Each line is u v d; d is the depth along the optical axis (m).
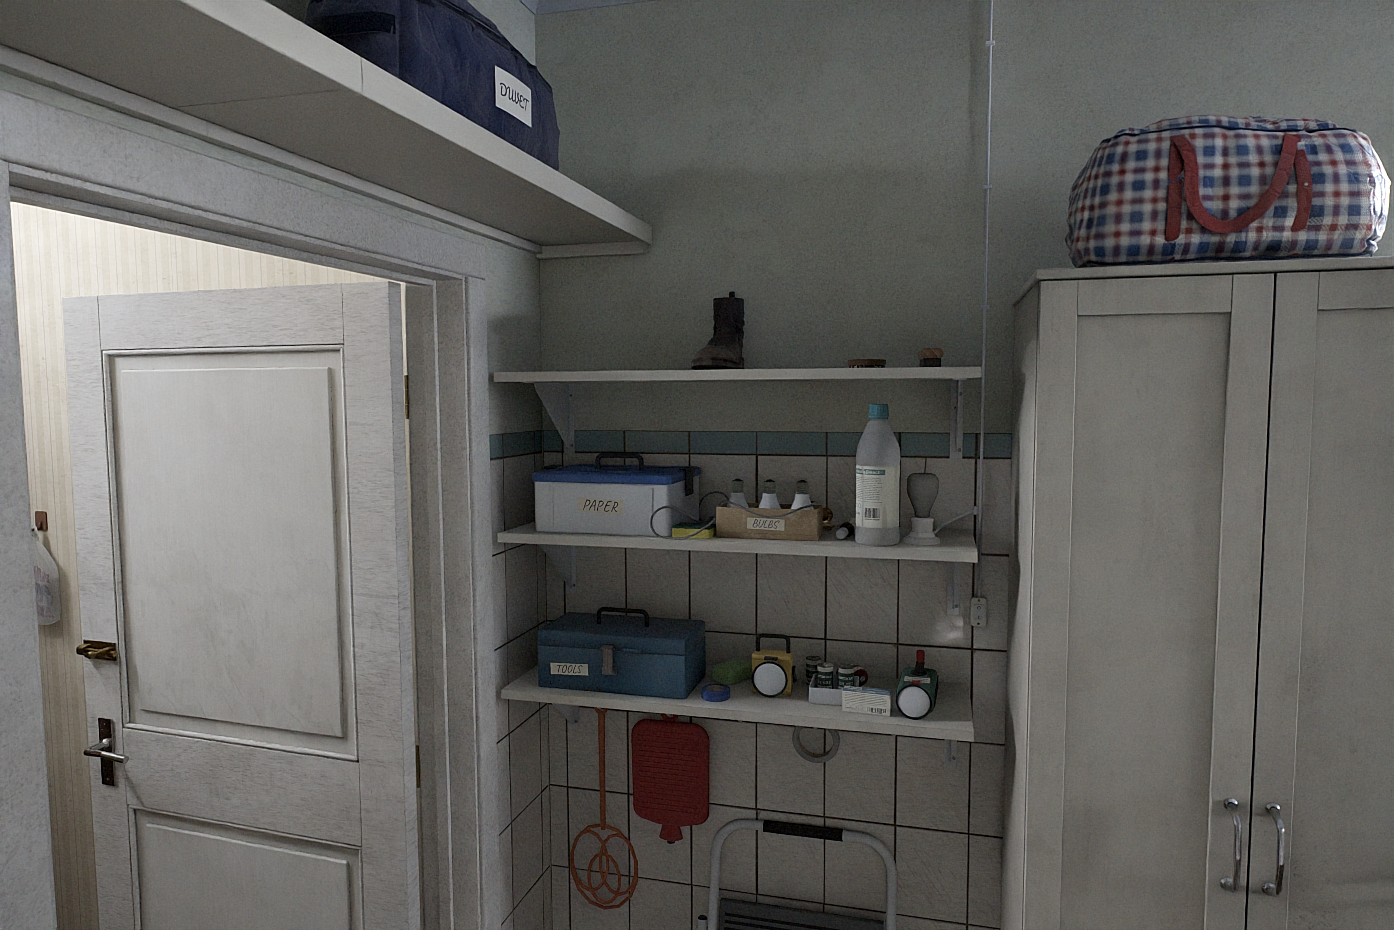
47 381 2.480
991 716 1.893
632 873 2.137
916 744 1.938
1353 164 1.366
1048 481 1.403
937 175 1.838
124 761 1.967
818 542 1.715
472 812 1.822
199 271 2.322
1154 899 1.418
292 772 1.893
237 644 1.921
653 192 1.994
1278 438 1.316
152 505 1.965
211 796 1.969
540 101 1.499
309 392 1.812
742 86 1.926
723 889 2.082
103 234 2.392
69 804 2.580
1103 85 1.746
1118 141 1.464
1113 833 1.427
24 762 0.901
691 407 2.011
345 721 1.855
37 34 0.841
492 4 1.843
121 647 2.020
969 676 1.899
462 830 1.831
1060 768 1.432
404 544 1.791
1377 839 1.331
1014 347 1.807
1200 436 1.350
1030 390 1.485
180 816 2.003
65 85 0.926
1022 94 1.784
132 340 1.938
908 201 1.856
